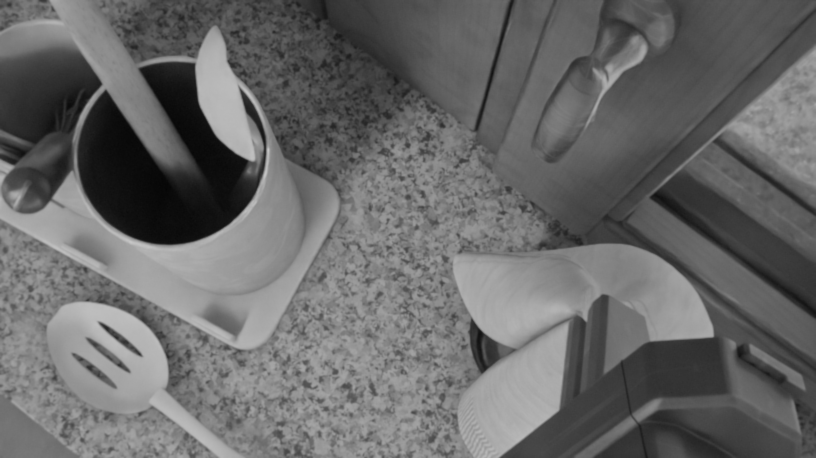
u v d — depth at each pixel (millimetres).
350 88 751
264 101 750
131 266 723
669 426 288
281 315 719
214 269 600
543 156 410
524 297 428
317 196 731
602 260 454
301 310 727
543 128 381
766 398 290
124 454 711
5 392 717
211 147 708
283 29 758
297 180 733
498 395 507
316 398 717
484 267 503
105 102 549
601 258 457
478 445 564
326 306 727
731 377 287
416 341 723
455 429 714
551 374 438
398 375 720
